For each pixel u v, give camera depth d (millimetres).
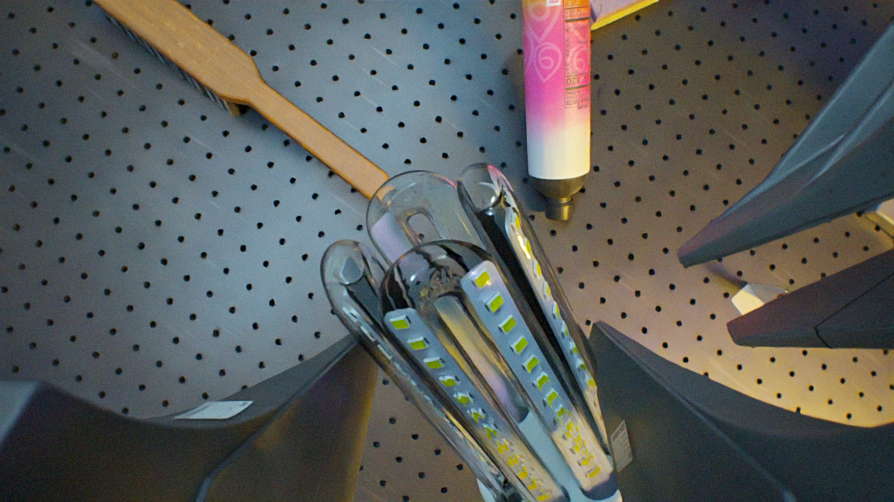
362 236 475
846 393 503
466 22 493
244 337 462
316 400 101
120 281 457
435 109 486
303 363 110
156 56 469
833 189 94
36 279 451
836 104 121
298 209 472
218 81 409
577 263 489
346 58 483
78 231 456
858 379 505
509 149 490
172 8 409
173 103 468
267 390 94
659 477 97
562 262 488
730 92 510
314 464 100
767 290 475
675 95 505
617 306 490
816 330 112
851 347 107
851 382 504
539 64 404
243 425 74
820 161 119
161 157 465
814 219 100
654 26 508
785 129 513
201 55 409
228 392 459
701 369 493
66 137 459
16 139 456
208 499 63
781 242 506
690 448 82
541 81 409
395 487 465
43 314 450
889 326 99
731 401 83
